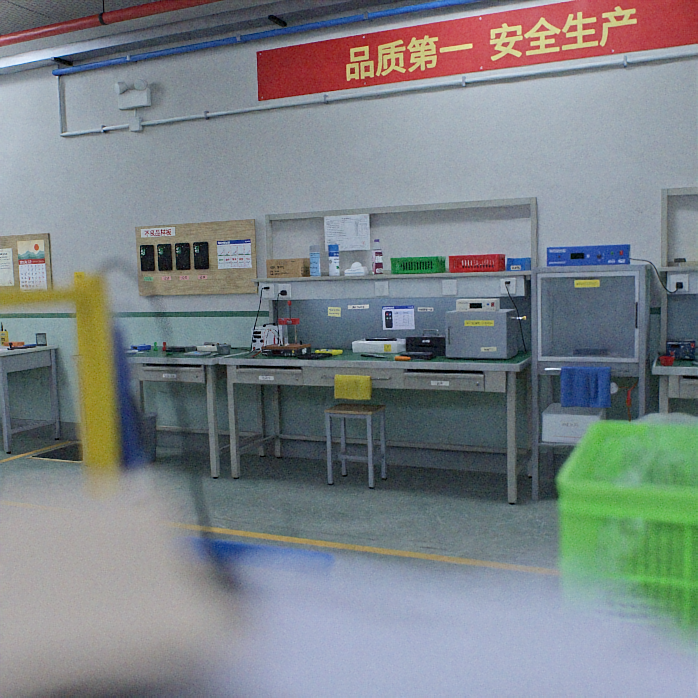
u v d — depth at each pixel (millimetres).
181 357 4784
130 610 242
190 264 5438
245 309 5313
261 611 317
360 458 4562
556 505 4024
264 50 5051
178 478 4803
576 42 4275
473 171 4585
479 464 4753
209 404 4726
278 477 4758
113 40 5325
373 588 369
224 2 5138
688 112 4089
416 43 4640
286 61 4996
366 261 4918
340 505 4146
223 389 5452
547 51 4342
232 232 5274
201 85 5274
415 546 3493
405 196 4770
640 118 4187
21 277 6096
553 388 4525
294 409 5238
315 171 4997
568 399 3915
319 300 5061
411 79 4675
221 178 5284
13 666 183
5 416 5586
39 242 5984
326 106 4920
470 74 4533
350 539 3612
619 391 4377
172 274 5508
